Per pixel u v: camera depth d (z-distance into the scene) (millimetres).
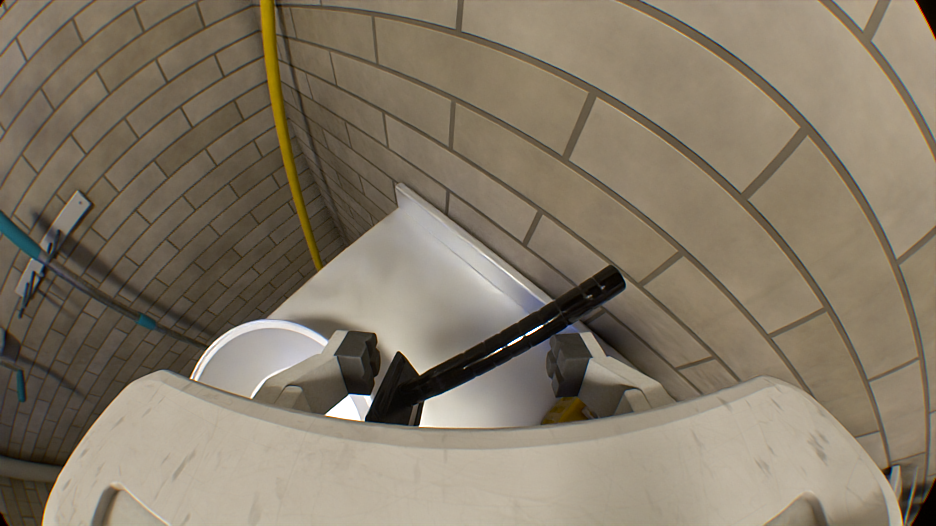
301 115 541
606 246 232
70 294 259
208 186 539
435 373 97
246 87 470
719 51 80
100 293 300
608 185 192
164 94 315
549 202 248
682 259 180
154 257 482
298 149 714
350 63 297
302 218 649
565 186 223
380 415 82
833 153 55
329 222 1025
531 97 187
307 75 394
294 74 426
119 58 181
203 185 525
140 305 486
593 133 173
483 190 304
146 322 441
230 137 517
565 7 121
